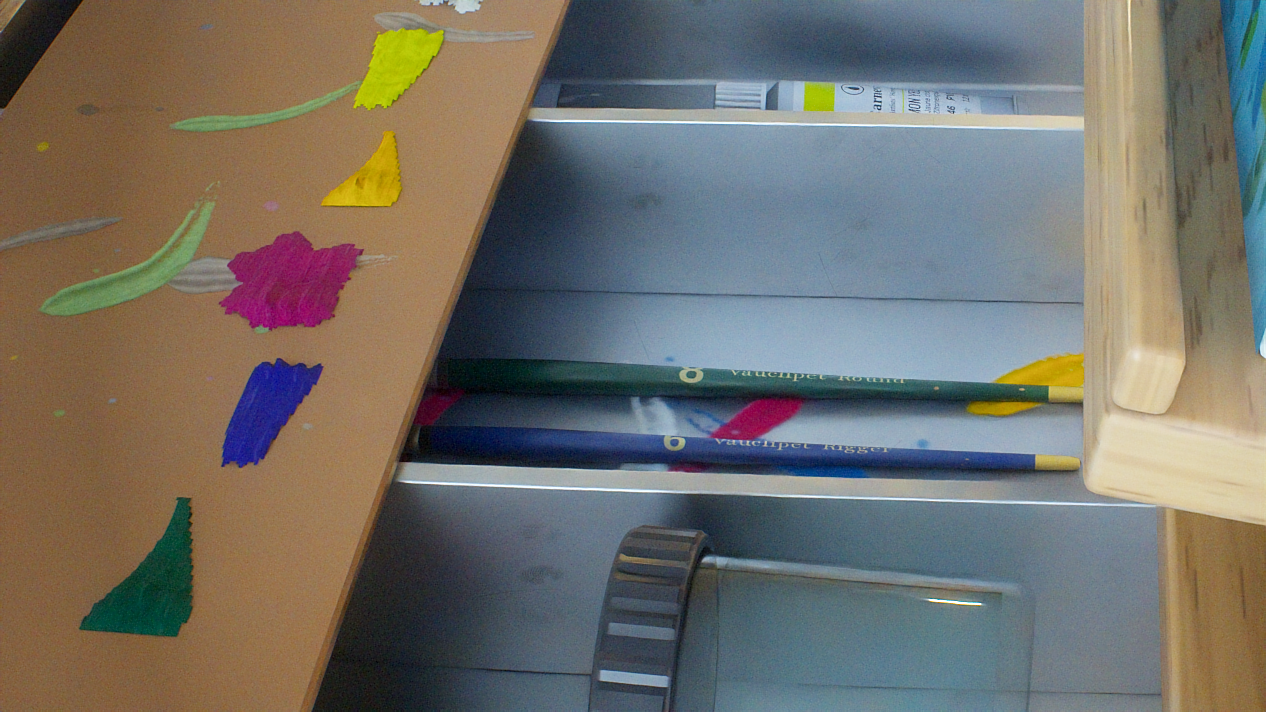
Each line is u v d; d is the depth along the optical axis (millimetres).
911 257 567
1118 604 449
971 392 538
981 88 657
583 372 538
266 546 417
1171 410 290
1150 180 313
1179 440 289
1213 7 381
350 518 424
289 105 548
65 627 397
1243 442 289
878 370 551
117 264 492
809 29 650
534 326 565
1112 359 290
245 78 559
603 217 564
